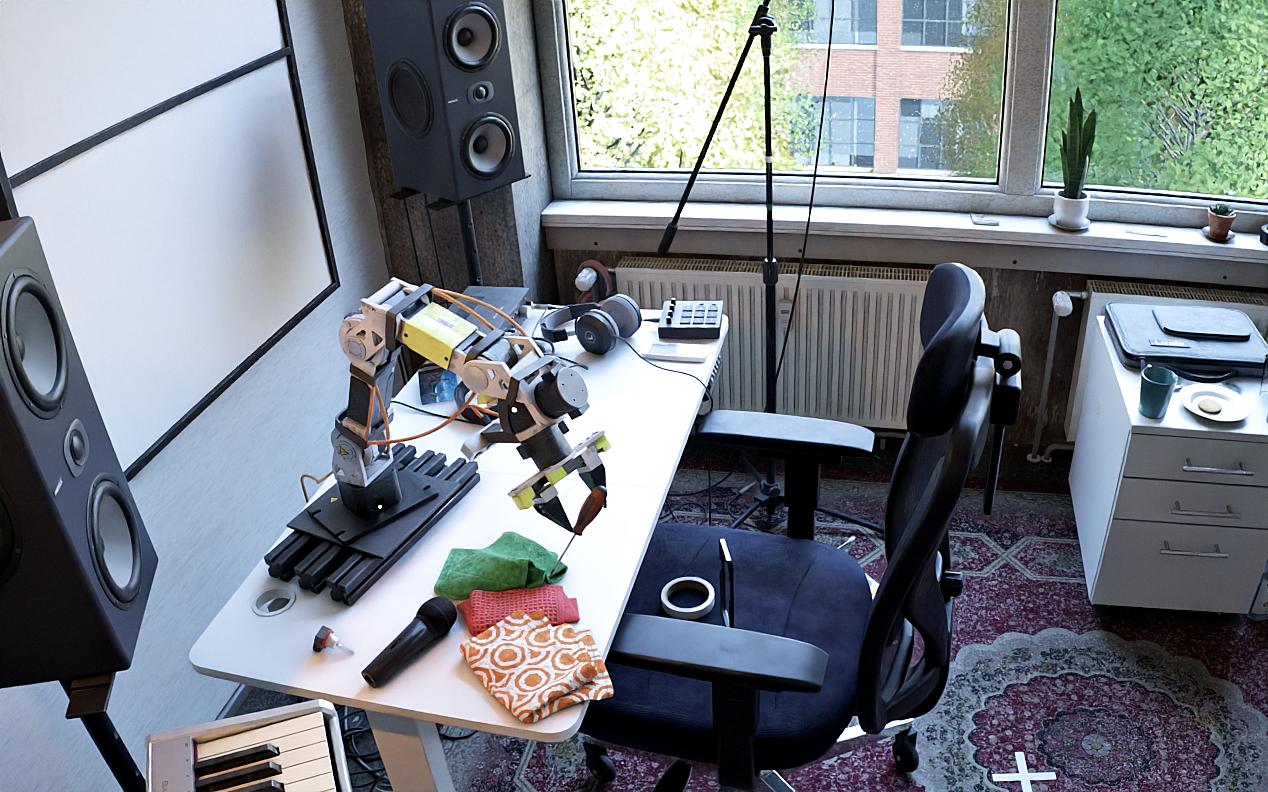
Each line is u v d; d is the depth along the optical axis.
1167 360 2.254
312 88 2.522
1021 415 3.079
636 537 1.568
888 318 2.893
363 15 2.624
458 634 1.405
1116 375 2.286
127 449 1.872
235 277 2.178
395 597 1.480
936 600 1.475
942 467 1.226
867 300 2.880
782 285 2.915
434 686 1.320
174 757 1.017
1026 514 2.813
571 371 1.325
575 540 1.572
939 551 1.636
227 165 2.108
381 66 2.310
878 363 2.969
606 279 3.052
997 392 1.343
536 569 1.449
